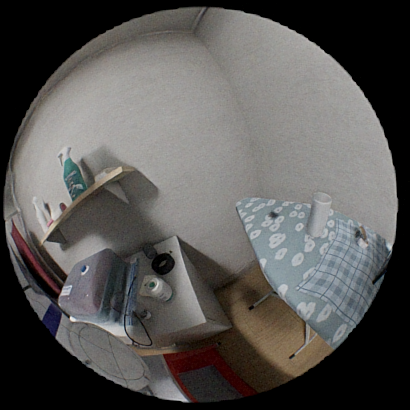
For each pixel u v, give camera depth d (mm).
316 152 256
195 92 392
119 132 354
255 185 690
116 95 267
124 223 488
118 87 248
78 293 154
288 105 248
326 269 122
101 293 209
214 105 447
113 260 385
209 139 504
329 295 70
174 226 587
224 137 524
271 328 395
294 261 196
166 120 410
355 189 129
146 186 478
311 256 177
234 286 898
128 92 285
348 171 144
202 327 243
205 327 255
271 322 443
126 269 440
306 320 68
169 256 416
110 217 452
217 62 319
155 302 268
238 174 620
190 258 695
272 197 632
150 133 408
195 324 187
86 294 159
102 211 428
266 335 358
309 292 112
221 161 562
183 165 507
